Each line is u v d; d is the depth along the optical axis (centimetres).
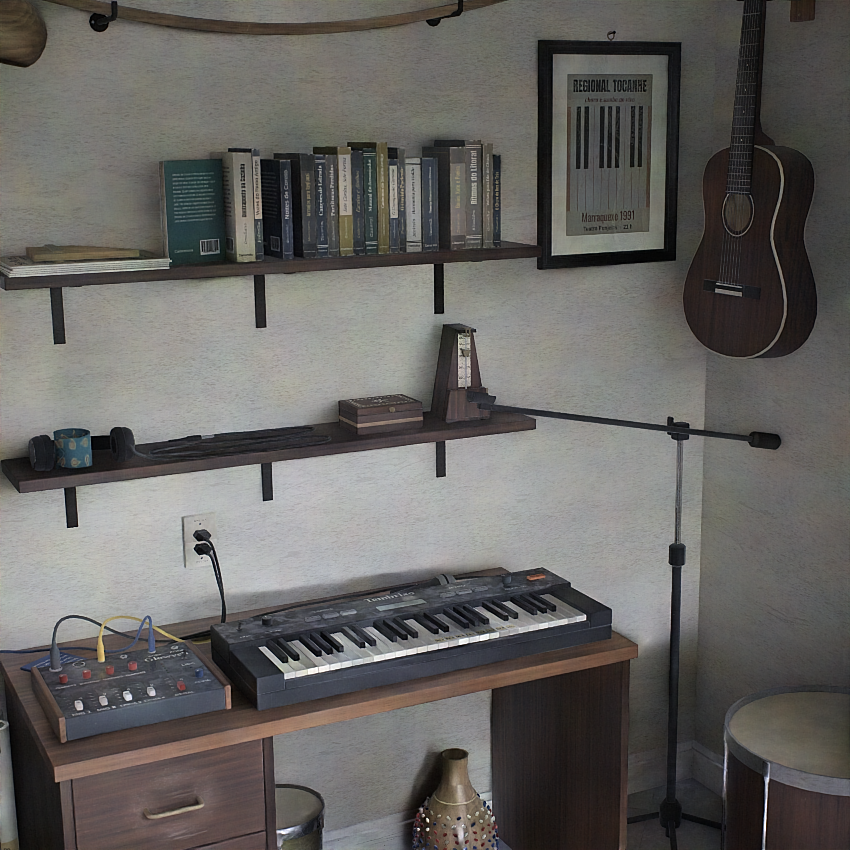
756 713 299.5
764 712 300.0
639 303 352.0
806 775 269.4
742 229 318.4
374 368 322.4
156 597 309.0
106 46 282.2
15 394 287.0
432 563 339.1
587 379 349.3
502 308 334.6
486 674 278.8
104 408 295.9
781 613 347.8
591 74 332.4
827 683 335.0
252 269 279.6
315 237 287.9
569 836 323.2
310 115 304.1
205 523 309.6
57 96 279.8
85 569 300.6
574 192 336.4
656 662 376.3
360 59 306.8
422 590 304.0
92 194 286.4
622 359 352.9
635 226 346.0
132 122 287.3
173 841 255.6
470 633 282.6
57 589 298.6
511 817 349.1
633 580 367.6
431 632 283.8
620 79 336.2
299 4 298.4
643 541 366.7
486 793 358.1
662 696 379.4
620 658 292.2
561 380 345.9
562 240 337.3
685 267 356.3
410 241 297.8
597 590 362.9
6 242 280.6
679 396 363.1
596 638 293.4
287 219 284.5
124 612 306.3
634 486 362.0
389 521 331.6
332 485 323.2
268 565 319.7
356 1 304.0
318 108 304.6
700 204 354.7
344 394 320.2
